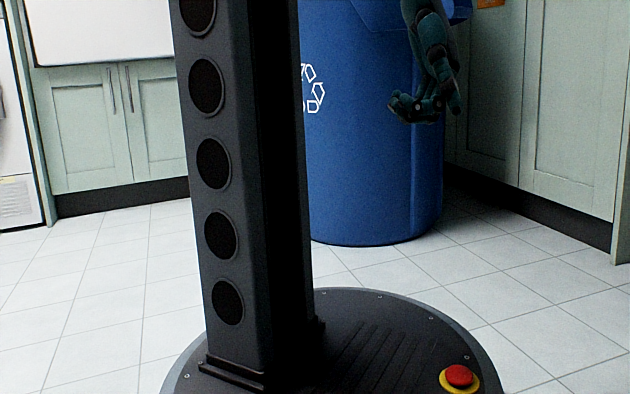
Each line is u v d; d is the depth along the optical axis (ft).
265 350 1.872
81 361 3.504
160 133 6.870
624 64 3.993
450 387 1.801
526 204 5.545
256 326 1.825
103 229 6.219
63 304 4.355
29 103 6.068
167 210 6.795
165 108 6.824
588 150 4.470
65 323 4.033
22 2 6.042
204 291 1.933
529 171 5.213
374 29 4.443
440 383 1.831
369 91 4.634
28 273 5.063
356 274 4.510
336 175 4.923
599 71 4.259
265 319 1.857
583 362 3.109
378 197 4.918
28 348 3.715
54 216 6.612
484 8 5.648
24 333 3.928
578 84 4.491
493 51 5.585
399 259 4.754
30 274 5.035
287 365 1.967
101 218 6.661
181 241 5.624
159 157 6.933
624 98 4.030
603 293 3.890
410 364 1.956
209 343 1.990
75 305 4.321
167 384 1.952
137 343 3.674
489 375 1.865
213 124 1.704
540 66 4.896
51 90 6.282
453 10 4.431
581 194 4.577
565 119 4.687
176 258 5.162
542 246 4.810
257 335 1.834
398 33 4.545
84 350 3.635
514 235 5.117
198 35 1.643
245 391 1.871
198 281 4.603
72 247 5.688
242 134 1.657
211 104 1.687
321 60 4.667
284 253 1.944
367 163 4.821
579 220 4.834
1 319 4.175
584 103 4.452
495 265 4.488
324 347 2.107
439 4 1.781
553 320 3.579
